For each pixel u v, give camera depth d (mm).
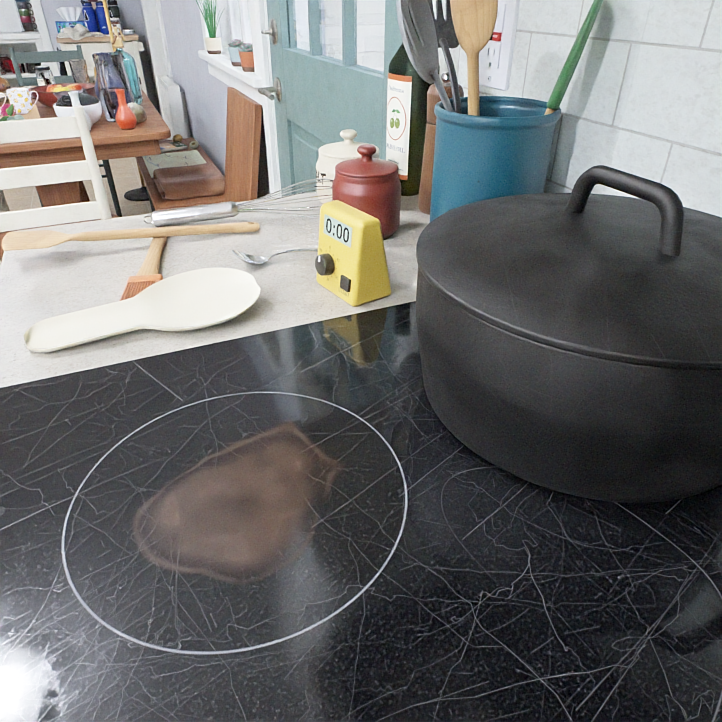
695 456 316
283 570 312
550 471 345
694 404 291
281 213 814
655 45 519
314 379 463
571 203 398
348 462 383
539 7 639
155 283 574
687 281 315
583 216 394
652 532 333
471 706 253
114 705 254
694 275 320
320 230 591
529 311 307
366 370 474
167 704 254
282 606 294
